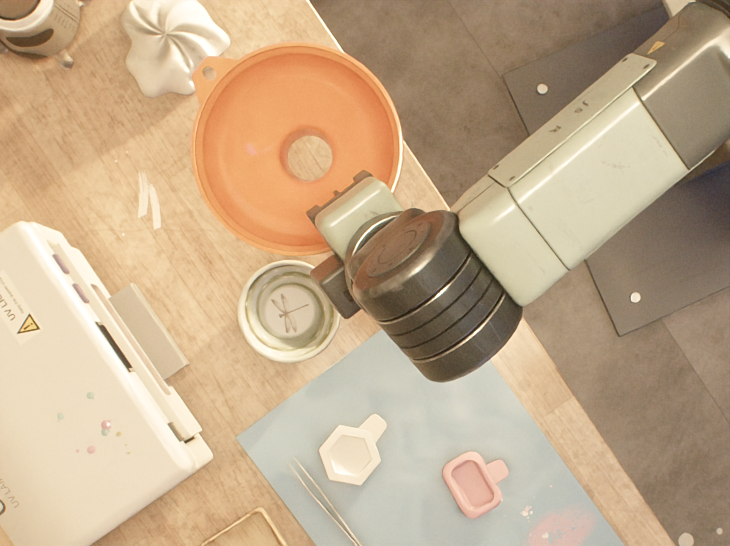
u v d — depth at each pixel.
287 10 1.210
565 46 2.140
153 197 1.203
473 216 0.685
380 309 0.690
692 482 2.184
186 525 1.216
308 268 1.197
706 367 2.181
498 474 1.233
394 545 1.234
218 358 1.214
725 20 0.676
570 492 1.249
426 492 1.236
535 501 1.246
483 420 1.239
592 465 1.253
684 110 0.686
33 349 1.051
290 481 1.223
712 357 2.181
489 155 2.133
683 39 0.683
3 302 1.047
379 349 1.227
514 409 1.242
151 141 1.202
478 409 1.238
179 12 1.167
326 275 0.810
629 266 2.148
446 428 1.236
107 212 1.200
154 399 1.105
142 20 1.168
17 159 1.190
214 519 1.219
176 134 1.204
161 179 1.204
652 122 0.684
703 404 2.182
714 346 2.181
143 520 1.212
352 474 1.224
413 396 1.232
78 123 1.194
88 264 1.173
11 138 1.188
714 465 2.187
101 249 1.200
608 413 2.166
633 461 2.173
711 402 2.183
